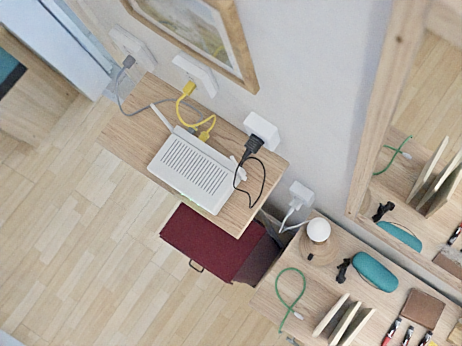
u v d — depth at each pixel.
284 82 0.600
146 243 2.133
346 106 0.552
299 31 0.454
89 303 2.105
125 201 2.150
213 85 0.766
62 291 2.110
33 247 2.128
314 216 1.204
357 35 0.400
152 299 2.109
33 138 2.121
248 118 0.800
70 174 2.162
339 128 0.630
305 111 0.650
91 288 2.112
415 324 1.180
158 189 2.157
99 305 2.105
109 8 0.770
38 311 2.100
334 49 0.447
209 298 2.111
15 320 2.096
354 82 0.485
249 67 0.597
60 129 2.182
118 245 2.131
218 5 0.468
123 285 2.114
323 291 1.186
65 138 2.178
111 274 2.118
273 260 1.997
